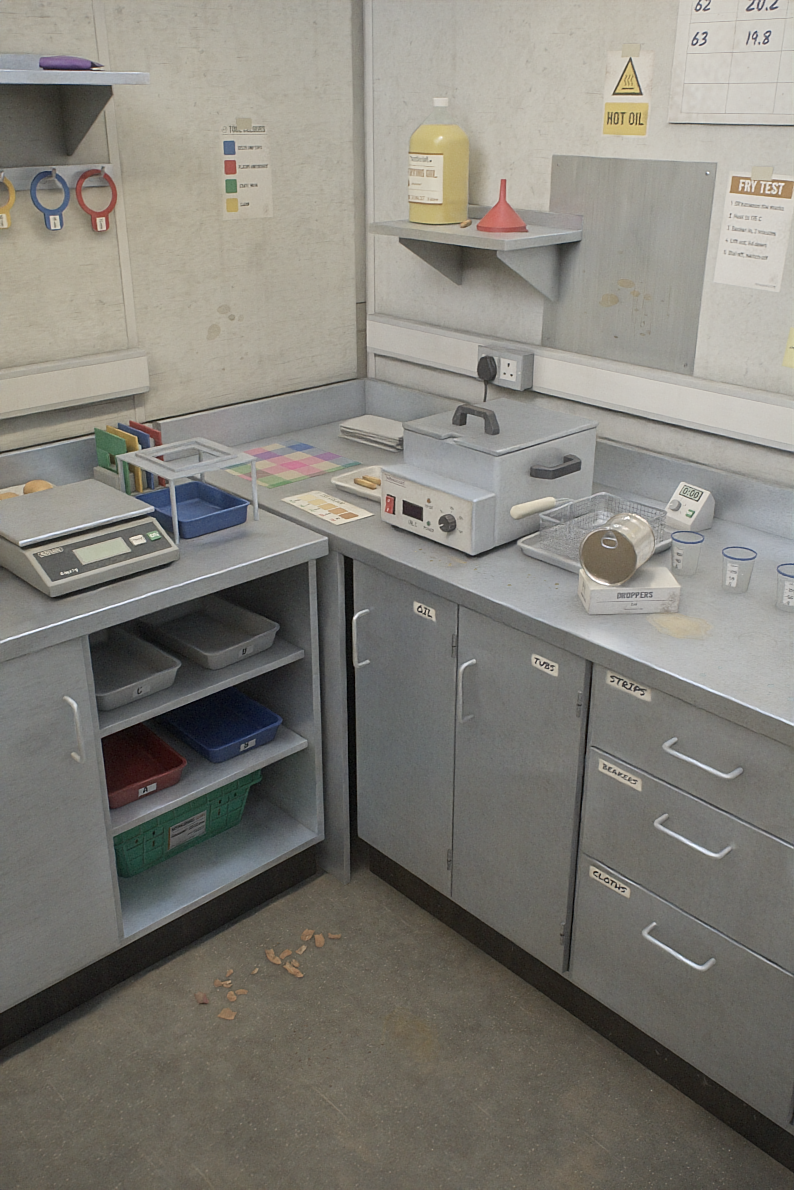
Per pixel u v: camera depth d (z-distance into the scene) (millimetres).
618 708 1925
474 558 2221
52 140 2395
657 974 2039
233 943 2529
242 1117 2109
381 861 2708
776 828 1753
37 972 2190
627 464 2562
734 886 1848
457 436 2265
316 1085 2175
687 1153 2043
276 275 2881
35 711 2006
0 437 2513
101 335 2603
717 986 1939
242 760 2493
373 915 2613
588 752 2037
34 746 2027
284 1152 2042
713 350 2357
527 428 2295
